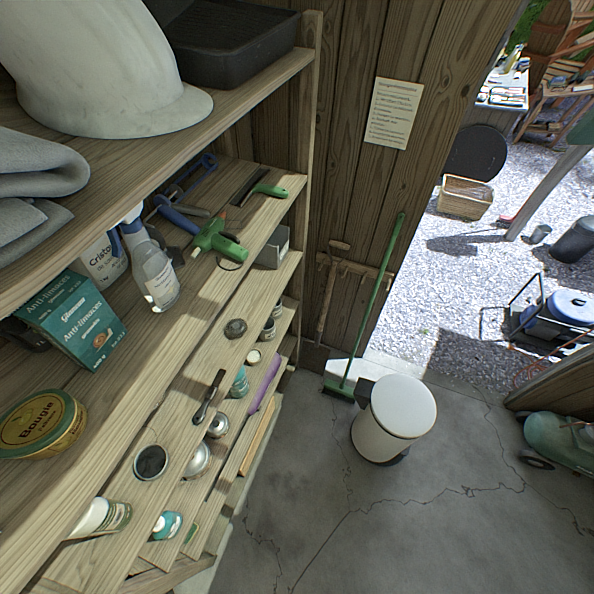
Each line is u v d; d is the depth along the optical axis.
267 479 1.788
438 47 0.871
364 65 0.963
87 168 0.335
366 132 1.110
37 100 0.448
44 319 0.454
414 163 1.131
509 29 2.758
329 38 0.944
